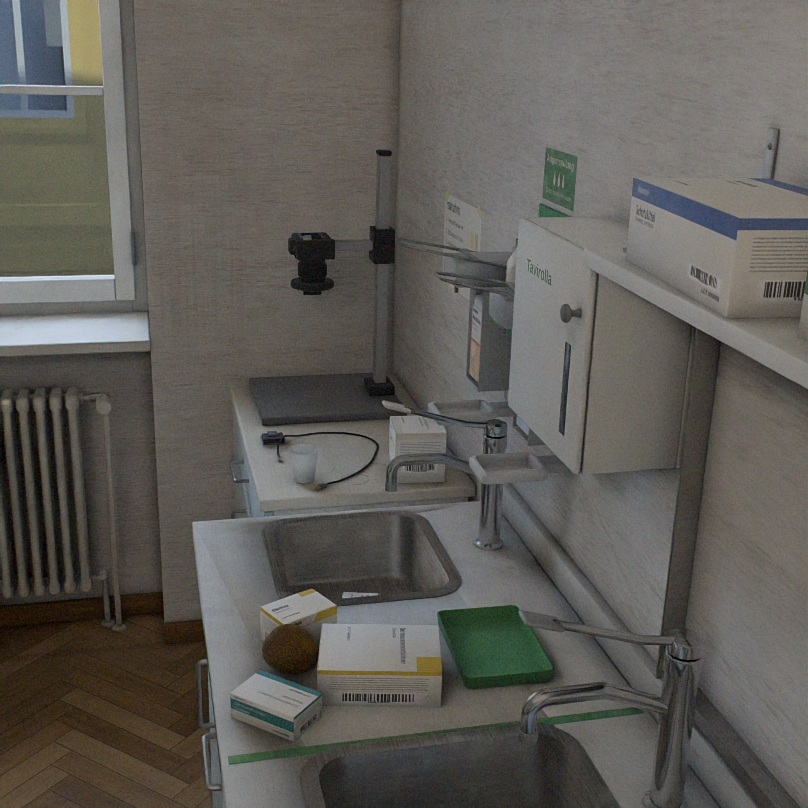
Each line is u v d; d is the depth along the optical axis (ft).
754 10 4.212
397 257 10.342
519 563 6.692
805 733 4.115
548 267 5.052
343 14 9.653
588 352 4.693
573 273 4.761
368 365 10.767
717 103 4.514
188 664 10.848
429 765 5.000
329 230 10.245
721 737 4.567
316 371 10.663
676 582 4.927
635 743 5.036
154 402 10.389
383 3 9.701
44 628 11.406
